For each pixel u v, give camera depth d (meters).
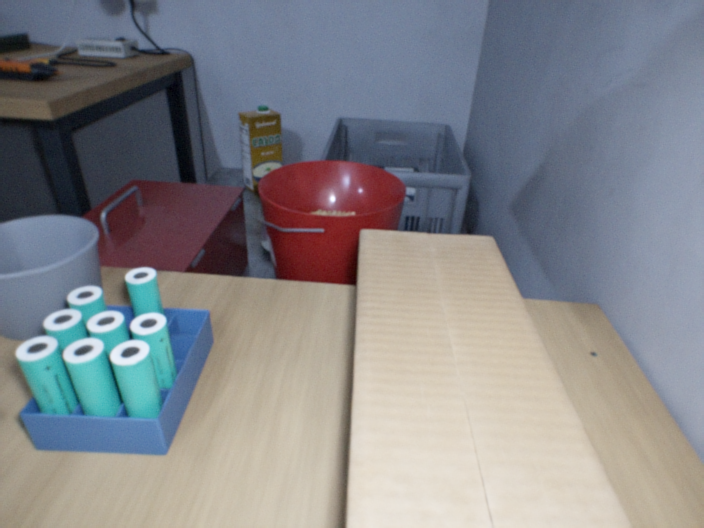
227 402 0.335
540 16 0.726
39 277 0.351
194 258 0.610
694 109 0.353
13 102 0.708
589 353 0.400
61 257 0.439
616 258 0.449
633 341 0.410
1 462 0.286
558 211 0.598
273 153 1.182
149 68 1.003
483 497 0.185
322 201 0.752
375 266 0.332
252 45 1.194
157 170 1.389
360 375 0.239
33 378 0.267
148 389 0.277
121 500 0.269
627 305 0.424
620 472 0.301
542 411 0.224
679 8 0.381
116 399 0.289
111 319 0.294
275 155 1.188
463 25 1.139
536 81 0.722
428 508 0.179
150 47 1.212
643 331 0.397
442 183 0.893
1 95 0.720
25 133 1.356
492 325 0.280
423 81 1.212
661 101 0.396
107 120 1.320
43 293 0.359
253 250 0.942
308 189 0.740
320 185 0.746
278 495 0.276
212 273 0.694
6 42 1.065
